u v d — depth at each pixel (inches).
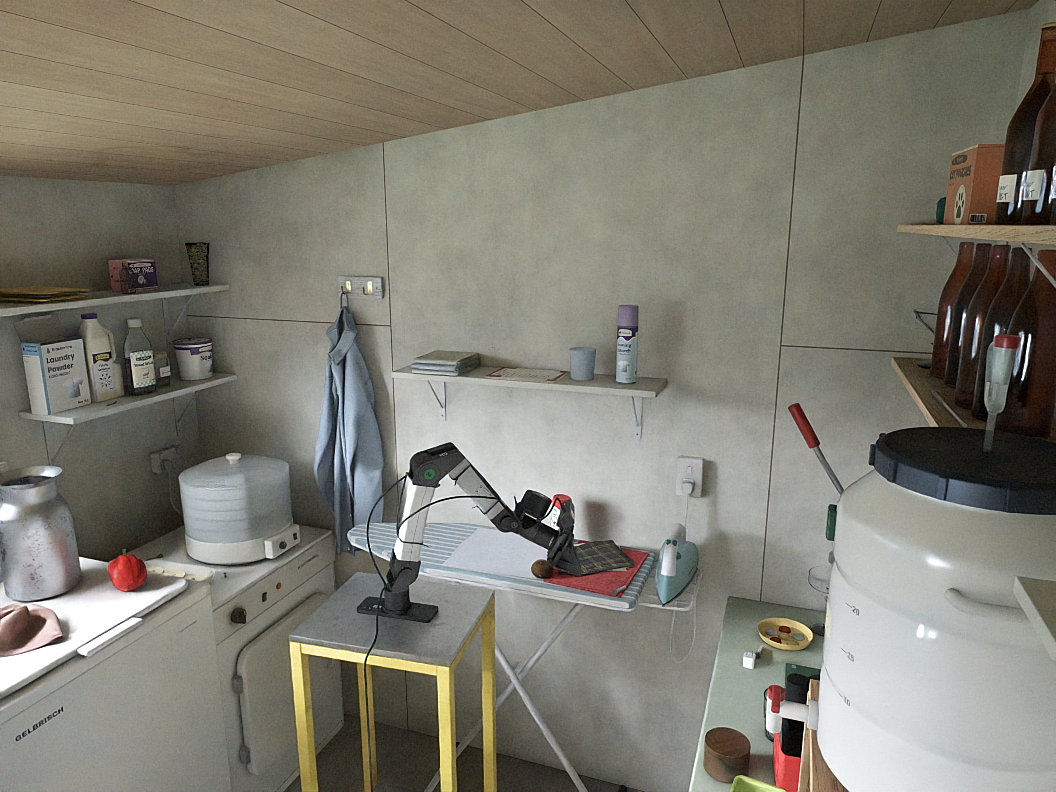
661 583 76.87
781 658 73.63
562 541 75.58
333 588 102.50
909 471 35.01
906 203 71.56
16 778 58.28
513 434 91.81
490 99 73.60
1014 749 33.11
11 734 57.60
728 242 78.06
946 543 33.04
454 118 80.66
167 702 72.44
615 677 94.16
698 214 78.51
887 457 36.51
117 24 42.11
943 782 34.54
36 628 65.95
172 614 72.16
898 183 71.43
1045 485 32.01
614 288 83.39
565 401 88.42
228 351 104.78
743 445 82.11
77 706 62.96
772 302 77.81
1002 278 66.57
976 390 59.33
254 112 66.59
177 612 72.74
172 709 73.12
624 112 78.92
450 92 68.54
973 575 32.14
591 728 97.07
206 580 84.76
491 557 85.40
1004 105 67.18
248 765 87.37
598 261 83.37
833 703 39.37
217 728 79.39
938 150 69.70
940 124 69.20
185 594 74.18
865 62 70.24
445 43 53.49
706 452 83.74
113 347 90.50
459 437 94.60
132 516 99.91
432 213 89.22
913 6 59.57
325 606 74.52
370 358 96.74
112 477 96.44
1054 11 58.27
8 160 73.21
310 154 91.33
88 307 91.24
